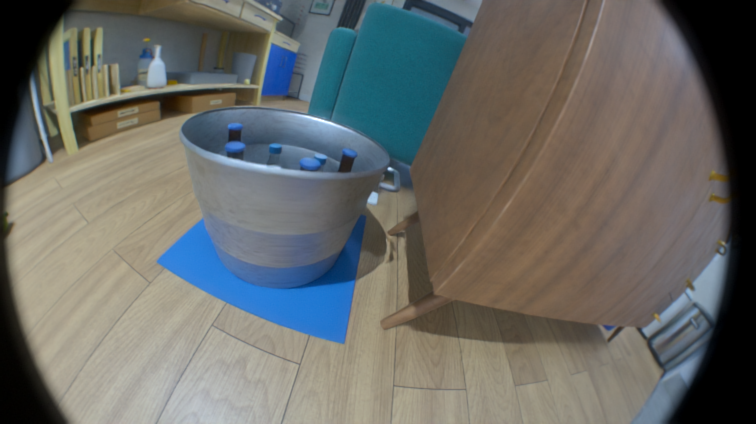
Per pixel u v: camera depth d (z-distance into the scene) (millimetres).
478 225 157
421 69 591
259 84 1479
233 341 229
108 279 170
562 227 127
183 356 173
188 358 175
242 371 201
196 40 991
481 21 249
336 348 285
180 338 190
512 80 143
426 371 289
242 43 1338
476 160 189
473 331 390
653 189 80
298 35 2226
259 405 173
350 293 381
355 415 203
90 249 172
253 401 174
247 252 250
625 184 91
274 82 1811
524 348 371
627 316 215
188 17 656
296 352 257
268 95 1908
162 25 615
